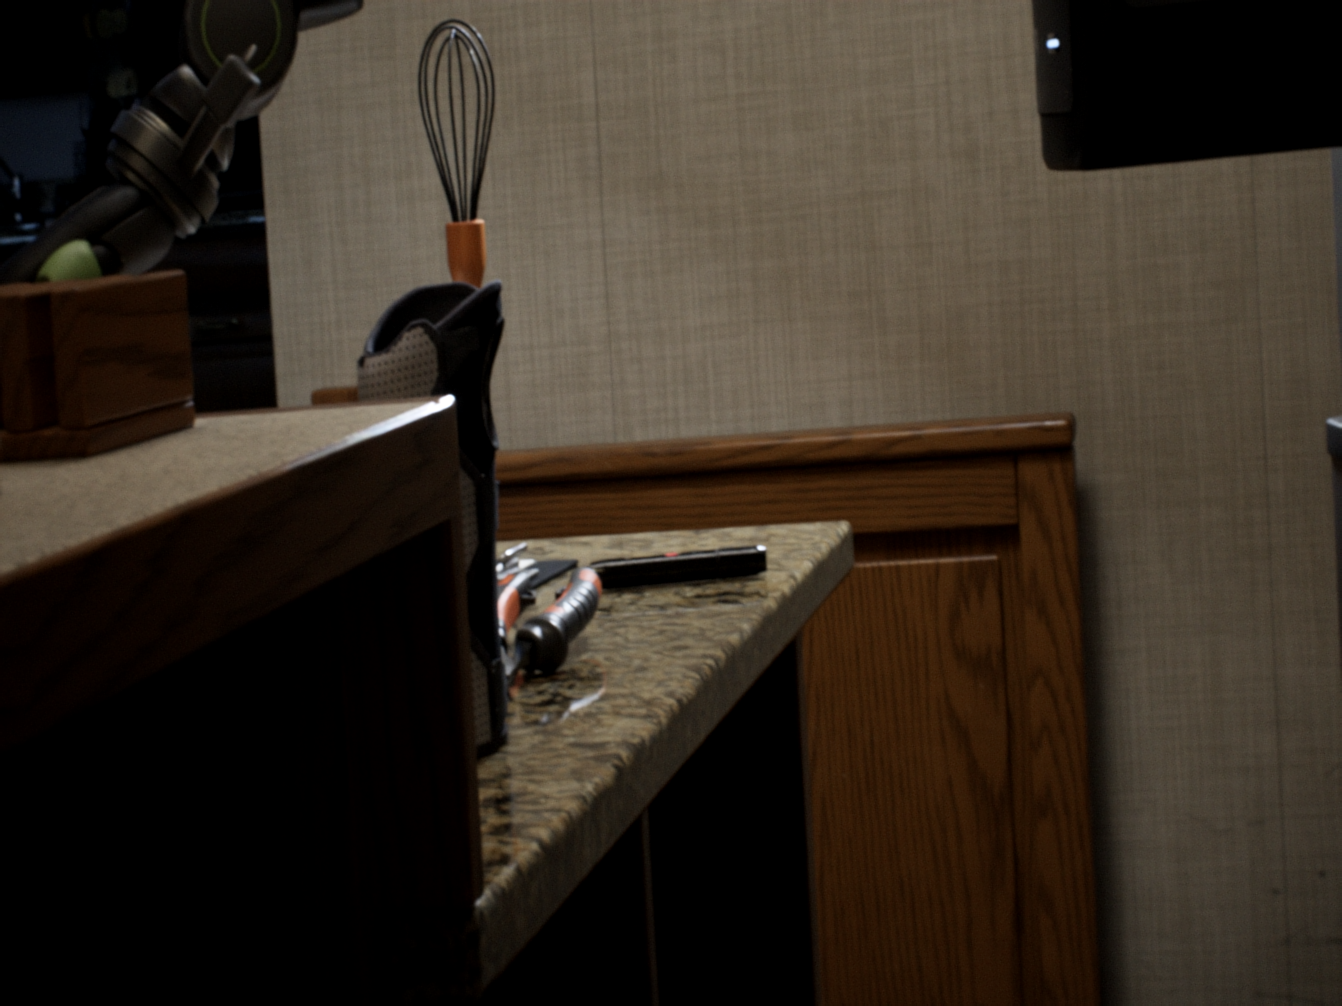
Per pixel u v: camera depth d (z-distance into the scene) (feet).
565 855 3.701
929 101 8.798
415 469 3.088
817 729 8.744
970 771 8.638
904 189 8.833
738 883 6.168
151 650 2.361
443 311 4.304
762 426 8.987
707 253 8.995
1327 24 4.263
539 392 9.155
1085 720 8.539
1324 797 8.639
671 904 6.207
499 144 9.137
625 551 6.044
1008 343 8.785
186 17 4.635
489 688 4.139
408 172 9.216
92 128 22.867
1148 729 8.754
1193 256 8.635
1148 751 8.758
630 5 9.006
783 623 5.317
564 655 4.720
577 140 9.075
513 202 9.138
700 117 8.974
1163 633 8.725
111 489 2.631
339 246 9.288
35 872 3.349
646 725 4.246
